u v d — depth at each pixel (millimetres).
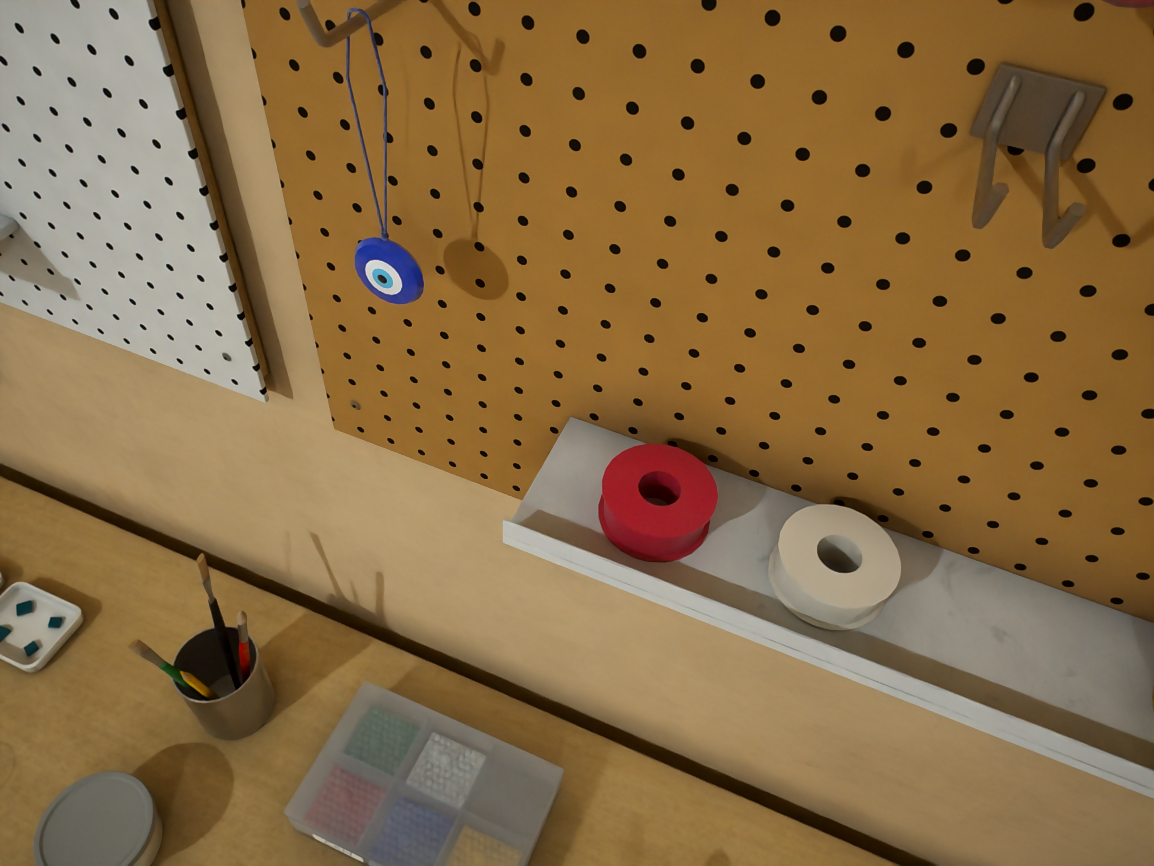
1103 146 320
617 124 391
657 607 703
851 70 336
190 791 812
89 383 820
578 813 821
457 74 406
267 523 881
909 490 477
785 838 818
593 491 507
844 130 353
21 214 627
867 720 698
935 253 375
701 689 769
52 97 527
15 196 614
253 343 652
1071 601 479
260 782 821
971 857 791
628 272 447
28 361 838
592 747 862
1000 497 455
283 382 688
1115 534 442
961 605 473
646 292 452
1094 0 290
